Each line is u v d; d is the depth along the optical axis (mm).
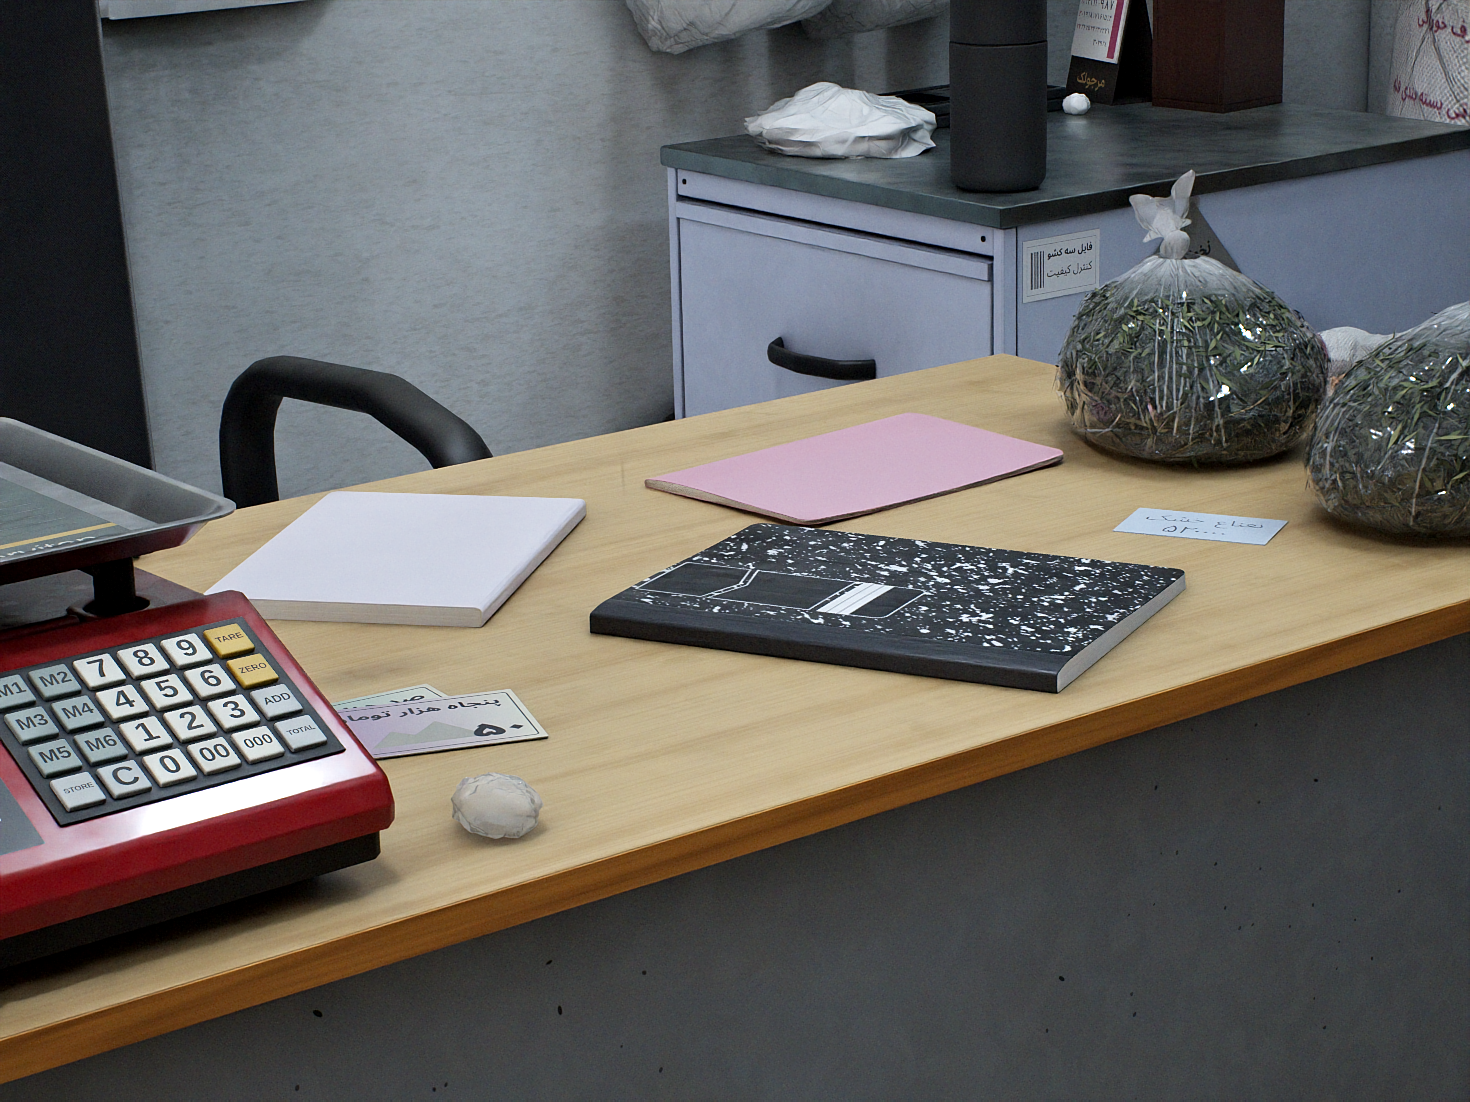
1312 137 2833
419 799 1363
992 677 1490
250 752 1240
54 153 2450
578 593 1652
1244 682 1513
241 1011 1230
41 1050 1149
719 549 1690
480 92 2845
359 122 2774
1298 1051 1637
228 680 1270
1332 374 2724
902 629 1538
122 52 2622
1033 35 2558
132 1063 1204
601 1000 1341
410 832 1325
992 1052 1496
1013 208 2536
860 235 2686
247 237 2729
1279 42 3022
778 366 2806
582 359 2975
